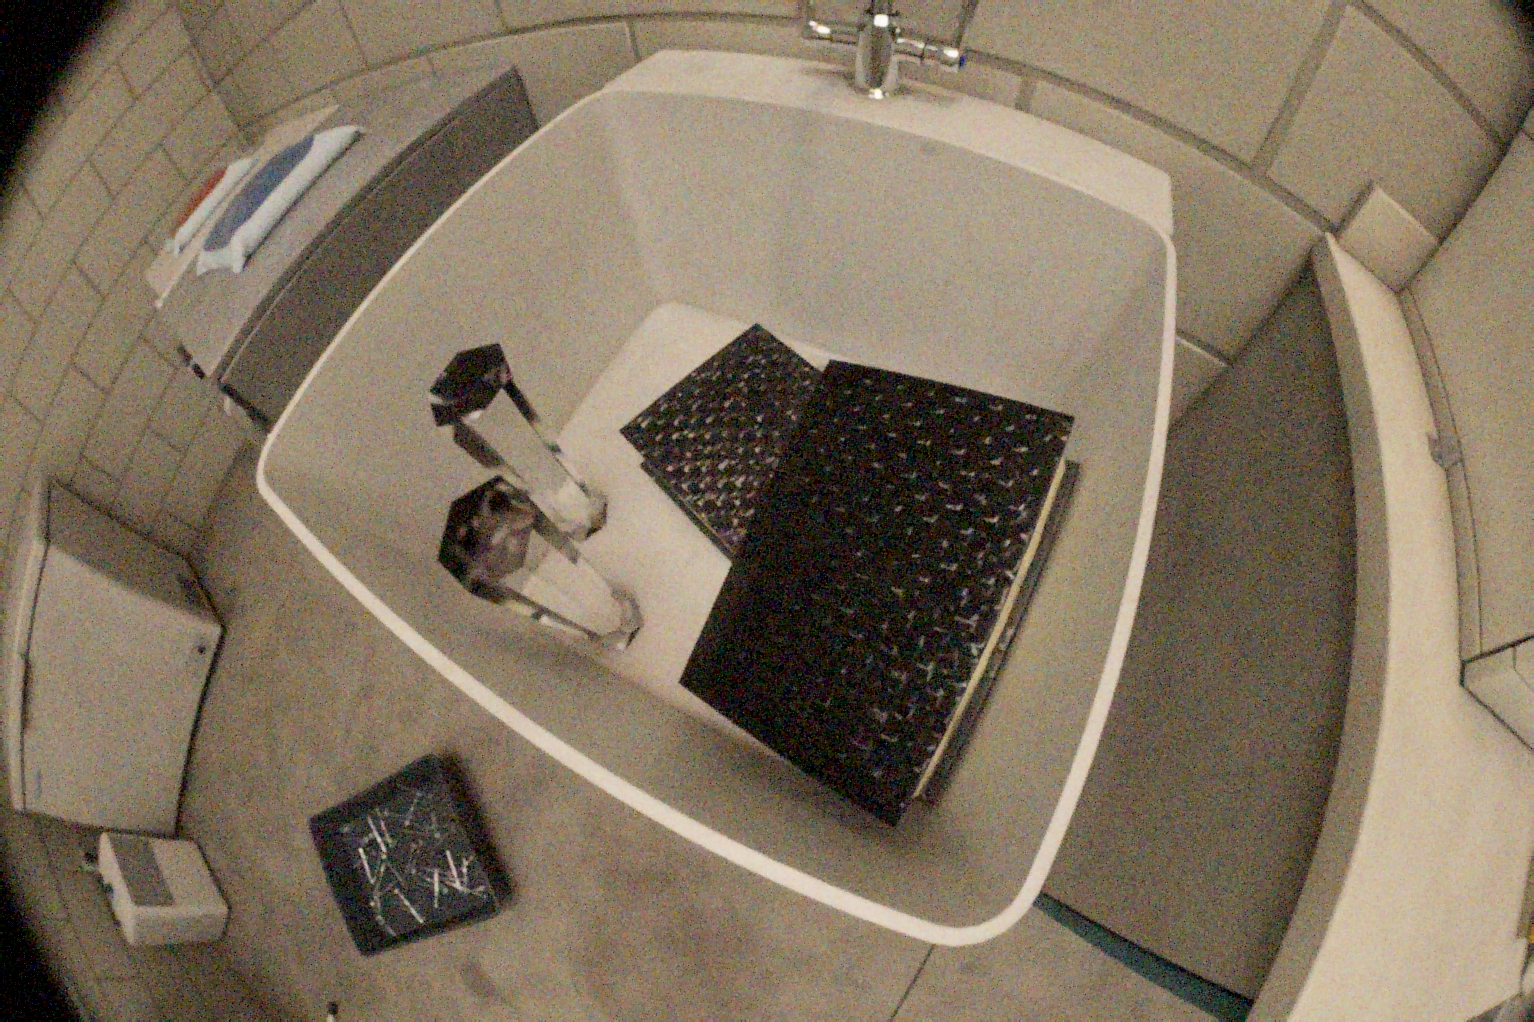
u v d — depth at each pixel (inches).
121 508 30.87
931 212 16.89
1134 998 30.58
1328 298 11.89
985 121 14.89
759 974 33.29
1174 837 12.42
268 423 17.13
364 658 41.55
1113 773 18.02
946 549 13.07
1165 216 13.36
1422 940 4.23
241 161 21.09
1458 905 4.20
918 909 7.86
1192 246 16.69
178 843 26.83
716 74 16.33
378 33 17.67
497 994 31.07
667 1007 31.92
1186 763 13.77
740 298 25.05
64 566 15.15
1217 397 20.60
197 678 36.29
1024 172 13.98
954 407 13.98
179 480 41.09
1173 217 16.14
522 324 19.35
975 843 10.20
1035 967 32.74
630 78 16.66
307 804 35.69
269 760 36.80
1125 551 9.86
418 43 18.80
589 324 23.15
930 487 13.70
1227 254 15.97
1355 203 10.37
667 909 35.13
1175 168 14.34
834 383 16.00
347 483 14.17
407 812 35.97
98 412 23.59
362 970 29.77
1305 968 5.09
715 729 19.76
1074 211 14.29
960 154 14.44
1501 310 5.51
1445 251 7.88
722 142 17.40
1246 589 14.31
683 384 21.64
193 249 18.74
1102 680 8.64
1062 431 12.45
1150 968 9.95
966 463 13.42
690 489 19.97
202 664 37.06
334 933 30.82
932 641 12.61
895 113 14.88
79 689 16.59
